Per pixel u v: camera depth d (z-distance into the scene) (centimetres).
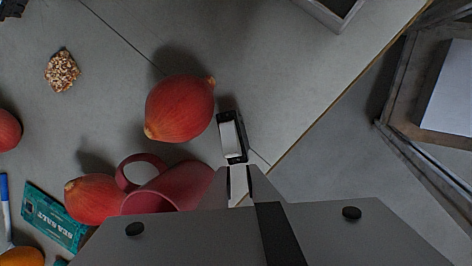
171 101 25.3
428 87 83.1
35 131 41.6
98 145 38.6
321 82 27.4
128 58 33.3
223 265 7.0
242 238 8.1
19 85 40.0
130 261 7.4
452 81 77.0
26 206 45.5
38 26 36.0
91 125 38.0
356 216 8.6
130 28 32.1
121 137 37.0
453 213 41.1
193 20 29.6
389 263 6.7
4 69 40.0
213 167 33.9
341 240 7.6
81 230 43.0
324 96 27.7
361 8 24.7
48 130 40.8
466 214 39.2
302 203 9.8
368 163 113.9
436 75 79.4
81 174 41.2
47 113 39.9
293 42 27.2
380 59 102.3
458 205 41.5
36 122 41.1
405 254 6.9
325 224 8.5
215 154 33.3
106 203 34.0
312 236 7.9
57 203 43.9
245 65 29.2
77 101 37.5
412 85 88.8
